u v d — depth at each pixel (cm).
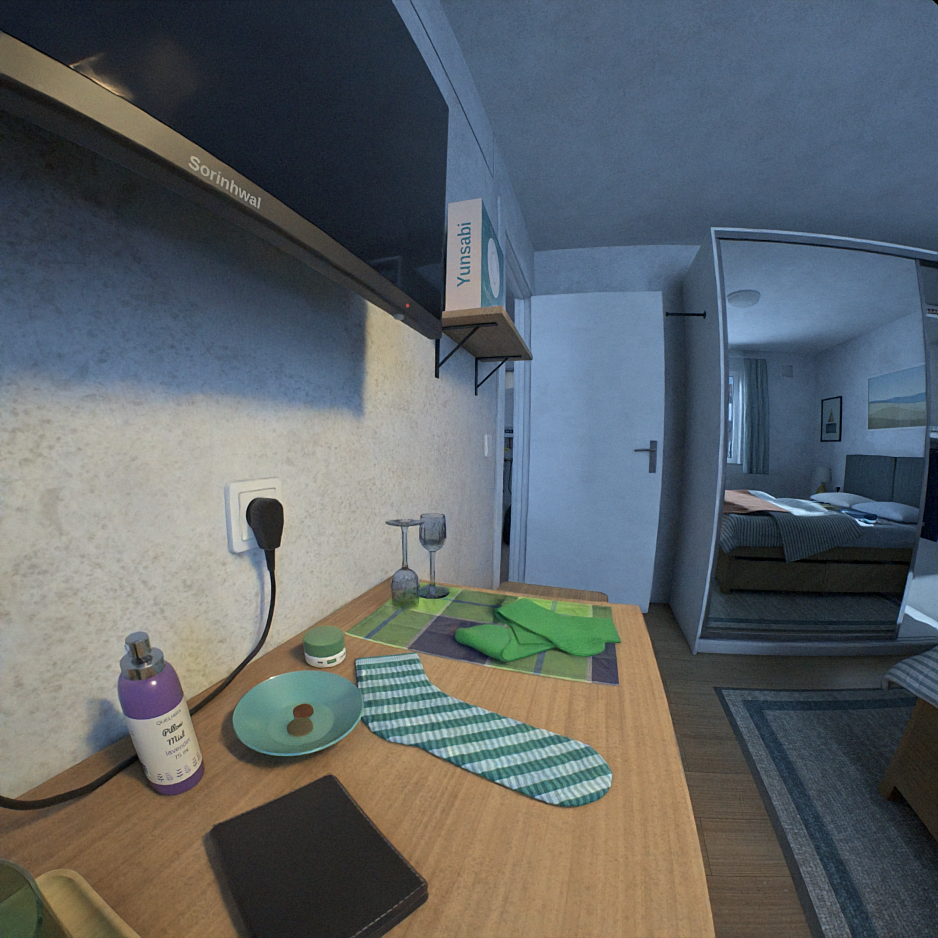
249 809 18.8
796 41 58.4
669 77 88.8
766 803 74.7
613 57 85.3
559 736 27.7
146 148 12.1
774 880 51.8
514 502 243.2
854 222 135.3
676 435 221.2
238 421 37.2
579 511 225.3
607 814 19.8
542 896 14.5
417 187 40.1
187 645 31.0
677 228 188.4
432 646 43.6
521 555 244.6
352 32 23.4
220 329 33.6
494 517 150.3
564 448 225.2
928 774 49.1
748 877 54.9
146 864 12.8
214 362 33.5
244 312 36.2
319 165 24.1
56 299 18.5
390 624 49.0
